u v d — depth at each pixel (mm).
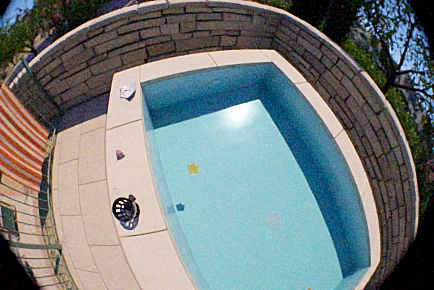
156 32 1200
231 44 1685
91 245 577
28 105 737
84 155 1031
